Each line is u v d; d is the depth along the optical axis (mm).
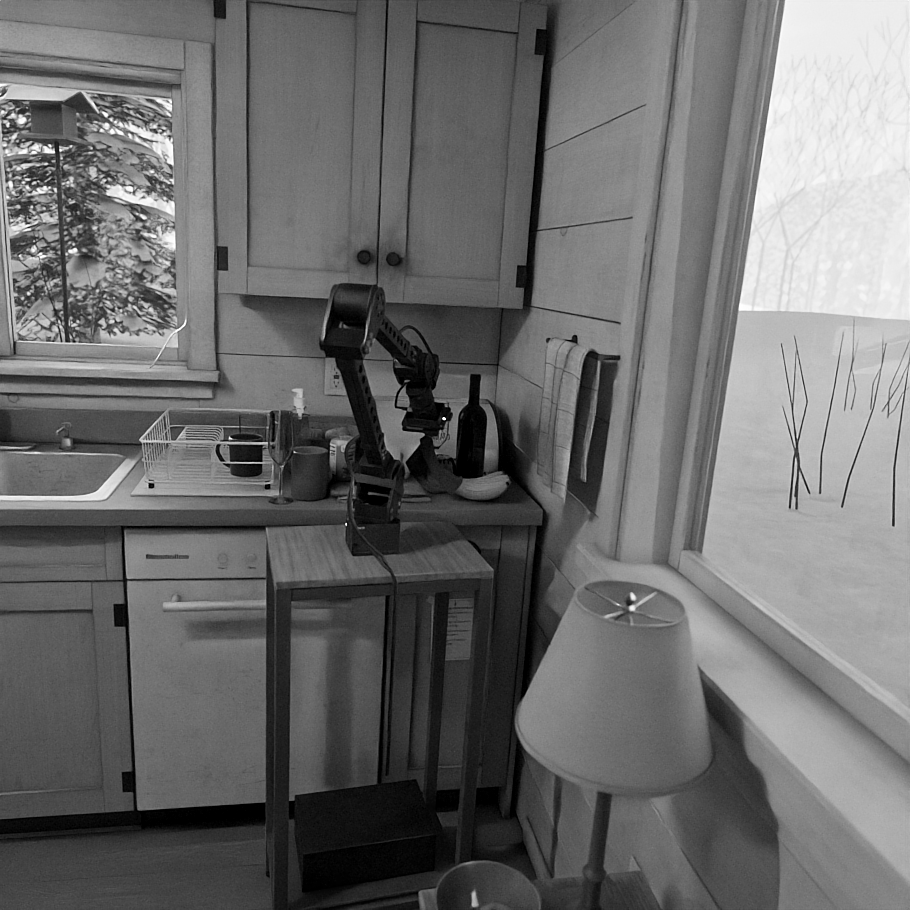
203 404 2290
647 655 919
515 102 1925
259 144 1853
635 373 1401
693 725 943
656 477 1444
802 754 897
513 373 2241
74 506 1691
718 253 1325
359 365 1335
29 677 1795
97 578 1757
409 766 2037
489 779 2083
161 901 1786
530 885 1108
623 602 1075
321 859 1637
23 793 1856
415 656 1959
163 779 1902
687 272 1354
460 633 1963
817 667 1056
